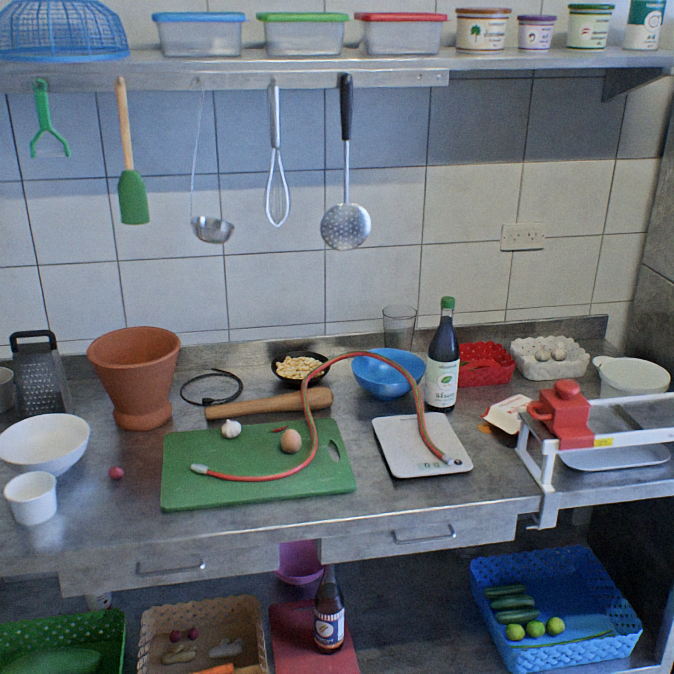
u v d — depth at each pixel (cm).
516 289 196.4
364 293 188.7
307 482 144.0
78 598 197.9
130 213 138.9
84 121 158.5
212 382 181.8
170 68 132.7
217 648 179.8
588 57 145.9
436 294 192.7
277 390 178.4
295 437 150.2
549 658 174.9
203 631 187.6
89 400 173.6
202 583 203.1
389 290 189.6
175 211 170.6
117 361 165.7
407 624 190.6
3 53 131.2
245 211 173.6
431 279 190.5
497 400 174.9
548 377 183.3
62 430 154.9
